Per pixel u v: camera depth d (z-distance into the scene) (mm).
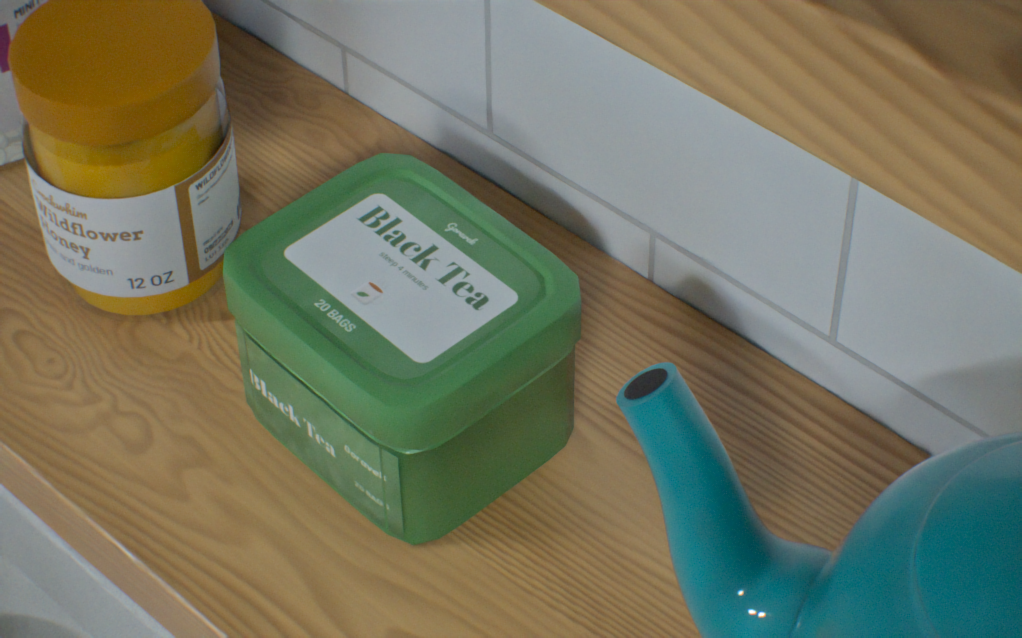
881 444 657
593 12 328
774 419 665
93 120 630
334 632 607
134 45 648
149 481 648
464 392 591
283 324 606
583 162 705
